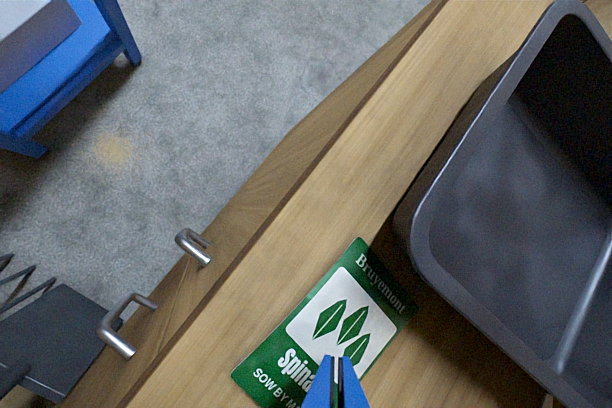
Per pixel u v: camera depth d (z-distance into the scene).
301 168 0.244
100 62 0.680
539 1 0.272
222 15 0.910
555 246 0.261
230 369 0.170
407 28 0.338
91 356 0.627
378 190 0.208
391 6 1.123
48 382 0.525
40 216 0.739
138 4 0.833
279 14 0.972
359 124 0.205
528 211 0.252
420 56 0.225
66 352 0.595
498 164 0.242
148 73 0.834
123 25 0.655
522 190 0.250
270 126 0.947
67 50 0.648
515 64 0.173
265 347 0.172
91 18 0.665
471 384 0.228
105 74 0.798
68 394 0.561
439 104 0.229
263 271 0.179
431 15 0.250
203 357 0.165
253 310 0.176
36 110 0.637
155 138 0.833
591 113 0.232
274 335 0.174
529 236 0.251
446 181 0.152
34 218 0.735
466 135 0.158
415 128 0.221
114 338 0.267
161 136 0.838
